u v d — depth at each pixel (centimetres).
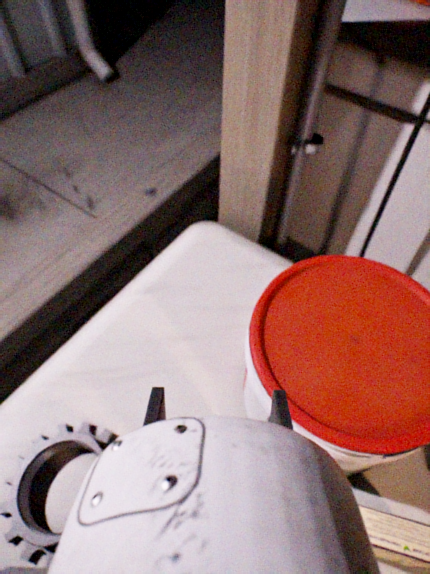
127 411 43.3
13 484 37.0
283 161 54.6
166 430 9.7
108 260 121.2
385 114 48.1
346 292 35.8
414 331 33.5
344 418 29.2
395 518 31.2
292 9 37.1
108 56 215.8
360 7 51.8
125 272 131.1
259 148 51.3
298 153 52.2
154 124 179.6
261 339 32.9
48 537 34.5
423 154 48.3
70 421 42.7
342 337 33.1
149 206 128.1
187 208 148.8
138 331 49.2
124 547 7.2
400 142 49.0
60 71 191.8
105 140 172.2
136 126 178.5
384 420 29.1
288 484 8.3
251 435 9.4
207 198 152.1
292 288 36.1
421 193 51.9
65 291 111.5
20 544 36.2
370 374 31.2
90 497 8.8
